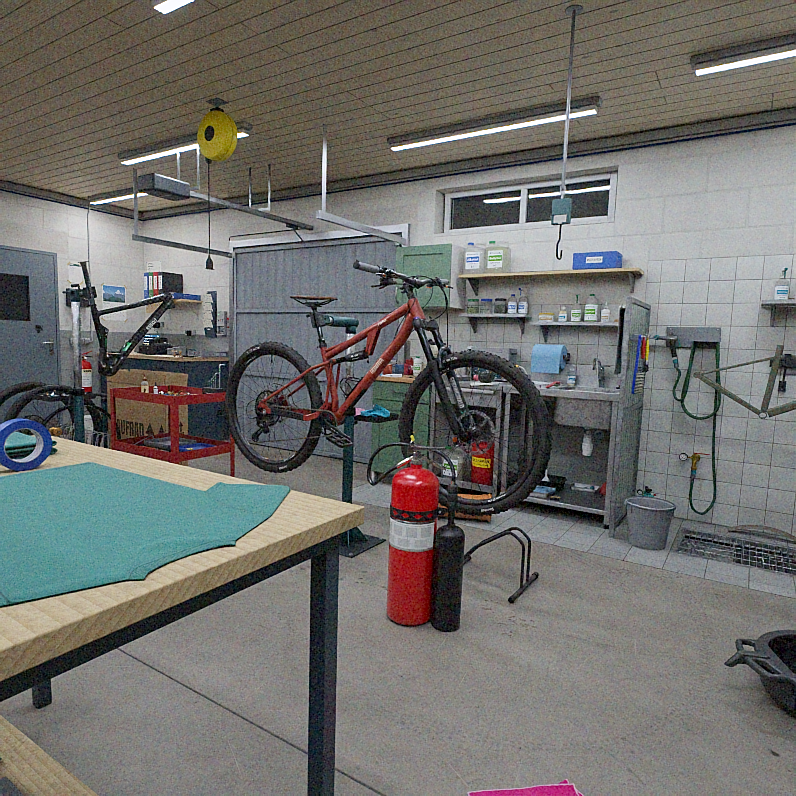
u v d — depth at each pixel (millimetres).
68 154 4807
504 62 3011
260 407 3045
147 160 4904
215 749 1609
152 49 2991
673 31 2668
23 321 5991
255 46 2926
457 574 2282
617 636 2313
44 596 679
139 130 4187
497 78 3194
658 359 3976
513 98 3445
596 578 2889
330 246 5443
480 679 1986
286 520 999
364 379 2732
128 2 2573
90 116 3946
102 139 4412
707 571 3031
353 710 1798
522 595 2665
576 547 3329
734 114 3577
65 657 654
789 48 2667
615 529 3684
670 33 2686
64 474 1253
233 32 2799
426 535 2293
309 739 1120
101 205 6541
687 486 3939
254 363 6131
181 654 2082
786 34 2663
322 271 5520
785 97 3317
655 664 2116
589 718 1795
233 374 3232
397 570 2318
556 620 2432
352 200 5289
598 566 3049
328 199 5443
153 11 2639
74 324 3689
